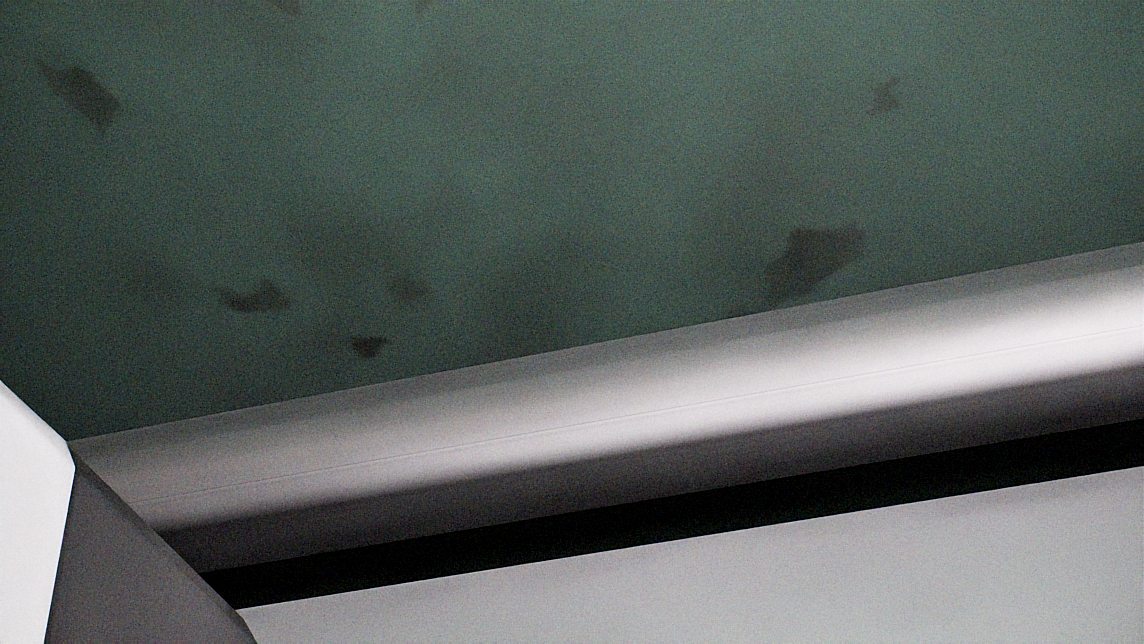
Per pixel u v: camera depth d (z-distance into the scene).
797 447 0.100
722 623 0.093
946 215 0.106
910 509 0.098
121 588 0.089
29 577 0.085
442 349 0.114
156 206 0.111
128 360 0.117
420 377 0.107
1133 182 0.103
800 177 0.105
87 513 0.090
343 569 0.125
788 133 0.104
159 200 0.110
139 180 0.110
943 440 0.099
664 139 0.105
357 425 0.106
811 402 0.099
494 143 0.106
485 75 0.104
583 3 0.101
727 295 0.110
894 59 0.101
